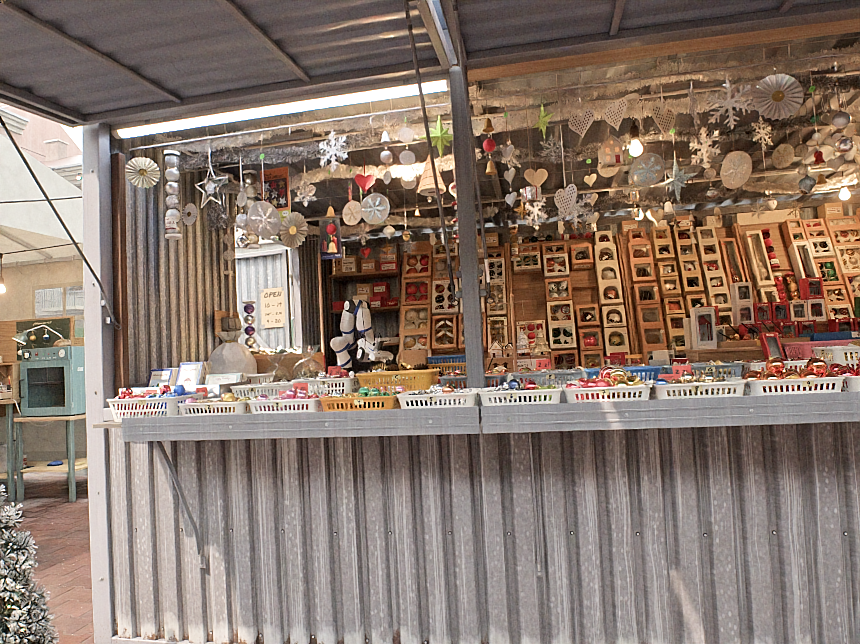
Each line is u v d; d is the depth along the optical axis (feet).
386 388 6.714
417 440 6.376
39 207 13.410
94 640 7.004
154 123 7.435
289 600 6.526
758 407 4.842
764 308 8.763
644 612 5.837
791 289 12.610
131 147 8.250
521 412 5.228
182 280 9.340
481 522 6.195
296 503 6.561
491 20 5.597
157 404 6.054
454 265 14.519
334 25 5.304
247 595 6.625
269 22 5.233
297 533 6.542
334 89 6.885
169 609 6.811
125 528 6.976
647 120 9.330
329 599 6.436
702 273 13.147
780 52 7.303
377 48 5.877
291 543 6.551
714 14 5.590
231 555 6.750
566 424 5.146
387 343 14.795
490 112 8.675
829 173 12.259
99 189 7.279
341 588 6.444
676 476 5.784
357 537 6.422
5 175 12.540
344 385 6.799
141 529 6.937
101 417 7.112
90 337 7.195
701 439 5.803
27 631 5.382
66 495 15.762
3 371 18.074
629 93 8.359
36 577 9.519
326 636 6.423
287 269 13.579
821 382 4.832
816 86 6.664
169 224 7.520
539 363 6.903
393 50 5.929
